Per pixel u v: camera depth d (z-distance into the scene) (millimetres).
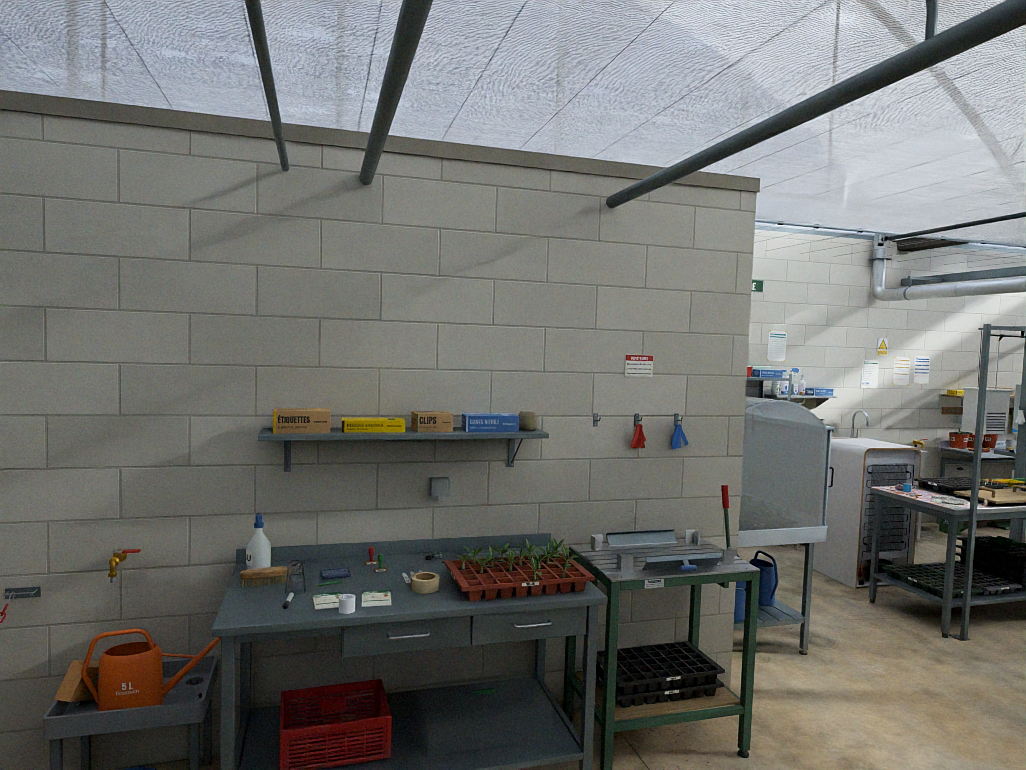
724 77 2450
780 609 4134
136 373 2703
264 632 2236
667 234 3314
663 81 2491
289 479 2896
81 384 2652
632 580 2781
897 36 2087
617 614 2772
